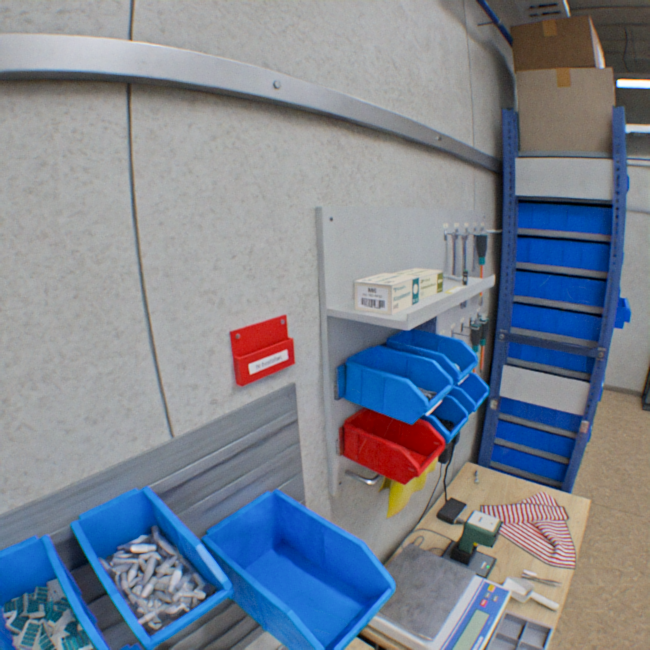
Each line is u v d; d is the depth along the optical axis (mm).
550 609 714
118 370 366
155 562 336
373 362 703
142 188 352
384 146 667
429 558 862
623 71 2579
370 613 404
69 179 292
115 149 320
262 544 559
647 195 2837
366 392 625
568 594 1465
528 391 1297
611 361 3478
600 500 2074
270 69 439
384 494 916
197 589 320
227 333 472
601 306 1091
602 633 1185
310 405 625
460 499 1176
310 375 612
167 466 421
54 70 235
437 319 936
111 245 339
